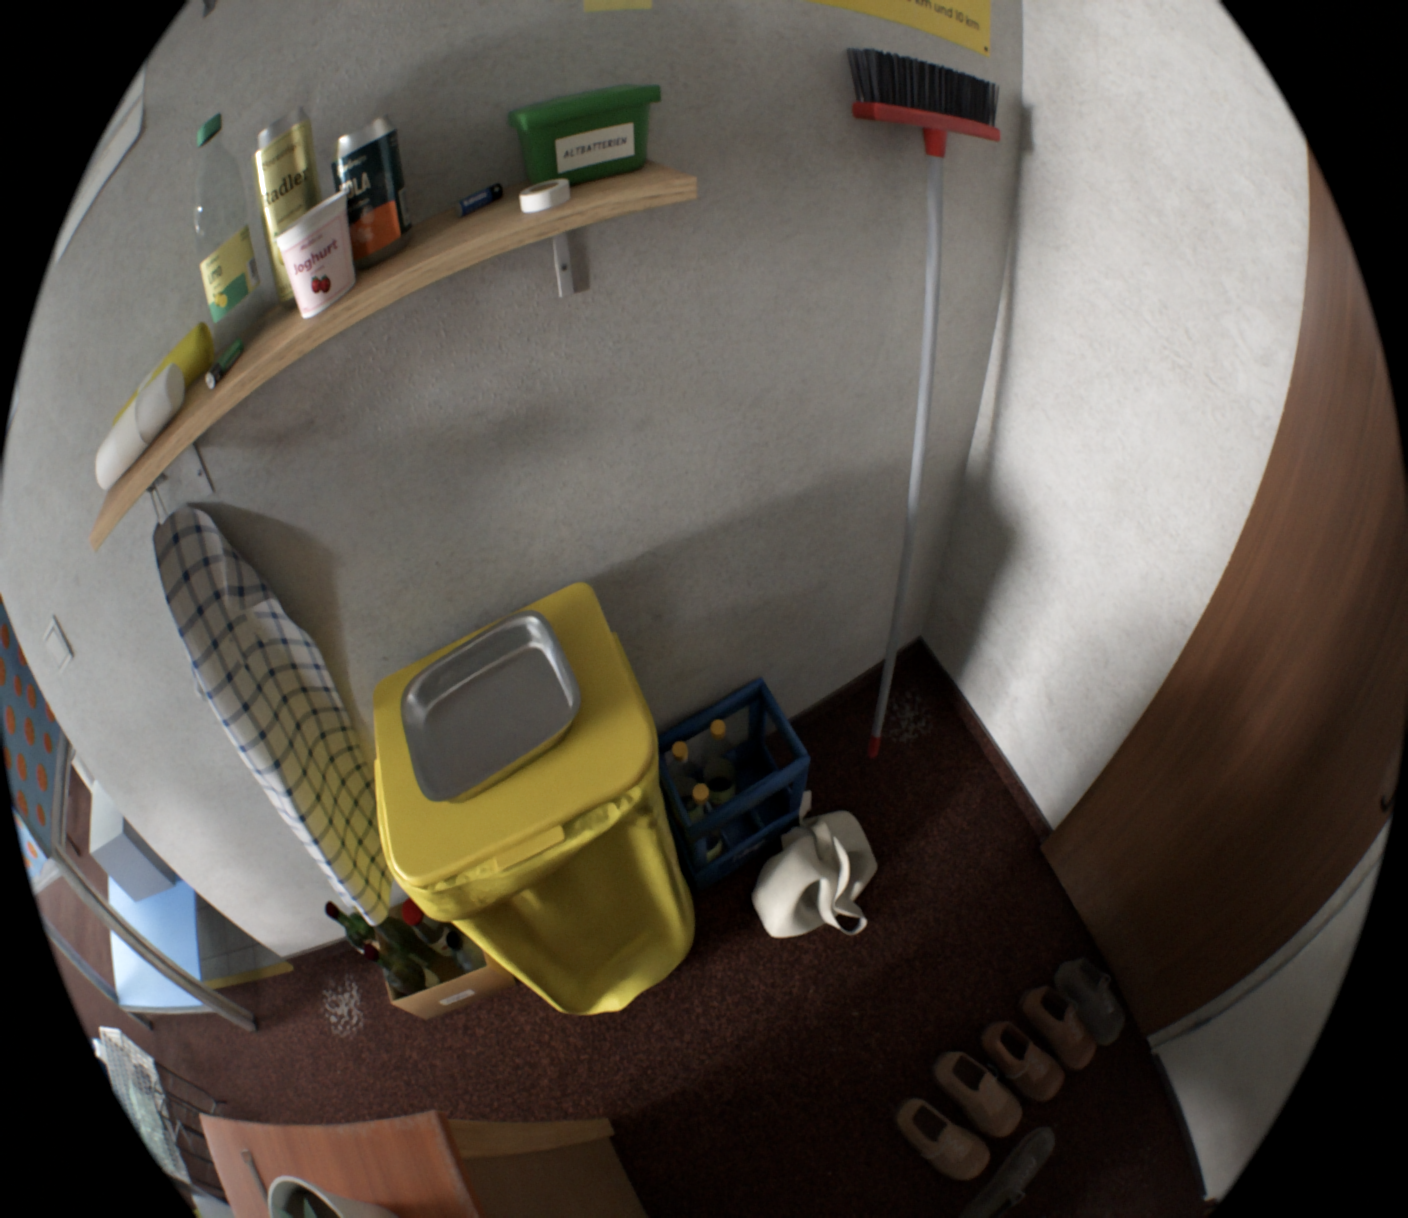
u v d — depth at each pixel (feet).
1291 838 1.284
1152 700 2.524
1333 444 0.820
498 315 1.818
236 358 1.059
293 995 3.204
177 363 0.971
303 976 3.343
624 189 1.291
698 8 1.395
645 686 3.466
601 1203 1.897
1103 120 1.638
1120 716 2.943
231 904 2.605
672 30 1.425
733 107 1.714
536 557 2.530
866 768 4.555
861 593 4.092
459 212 1.338
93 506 0.978
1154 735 2.537
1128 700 2.849
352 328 1.534
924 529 4.044
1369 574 0.629
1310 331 0.784
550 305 1.898
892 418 3.162
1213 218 1.245
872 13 1.578
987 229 2.604
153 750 1.699
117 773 1.521
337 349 1.540
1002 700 4.170
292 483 1.689
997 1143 2.544
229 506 1.544
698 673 3.656
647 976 3.376
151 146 0.481
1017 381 3.120
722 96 1.669
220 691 1.641
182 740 1.827
